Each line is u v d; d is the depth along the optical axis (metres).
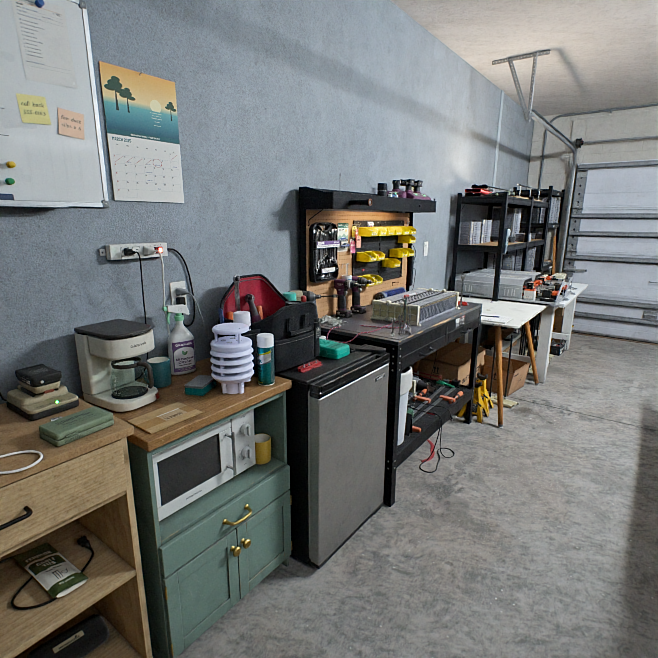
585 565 1.896
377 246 2.866
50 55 1.292
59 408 1.256
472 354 3.118
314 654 1.500
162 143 1.621
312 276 2.341
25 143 1.277
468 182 4.156
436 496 2.360
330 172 2.454
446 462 2.691
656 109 4.938
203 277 1.868
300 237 2.278
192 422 1.321
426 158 3.377
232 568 1.571
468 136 3.984
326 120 2.359
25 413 1.213
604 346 5.191
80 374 1.432
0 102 1.215
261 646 1.527
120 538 1.312
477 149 4.213
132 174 1.547
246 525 1.597
